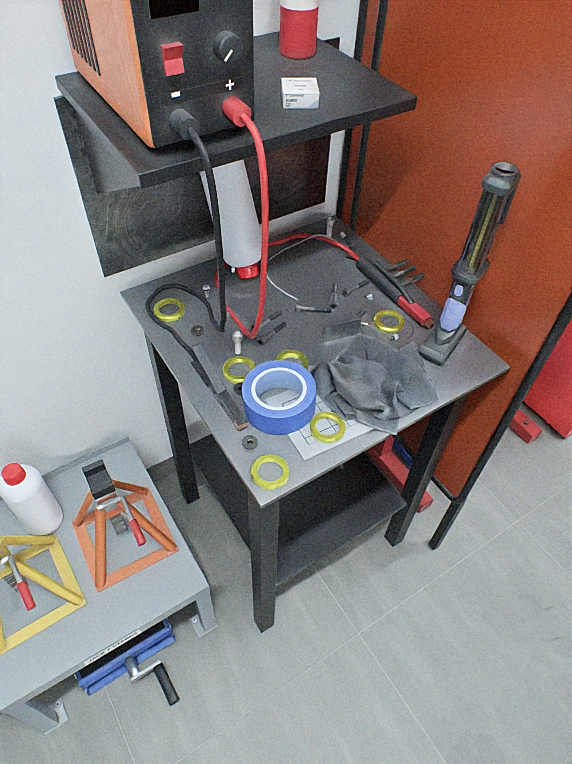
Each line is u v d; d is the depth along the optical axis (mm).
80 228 1022
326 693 1364
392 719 1333
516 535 1645
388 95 822
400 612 1493
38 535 1224
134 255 1119
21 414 1245
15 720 1307
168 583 1226
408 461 1776
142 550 1272
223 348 1002
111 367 1301
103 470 1109
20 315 1075
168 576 1236
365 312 1066
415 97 822
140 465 1414
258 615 1367
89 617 1175
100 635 1153
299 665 1402
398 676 1393
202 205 1128
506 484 1754
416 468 1307
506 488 1744
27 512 1182
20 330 1097
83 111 766
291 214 1289
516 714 1348
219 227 701
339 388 911
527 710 1354
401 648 1435
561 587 1550
